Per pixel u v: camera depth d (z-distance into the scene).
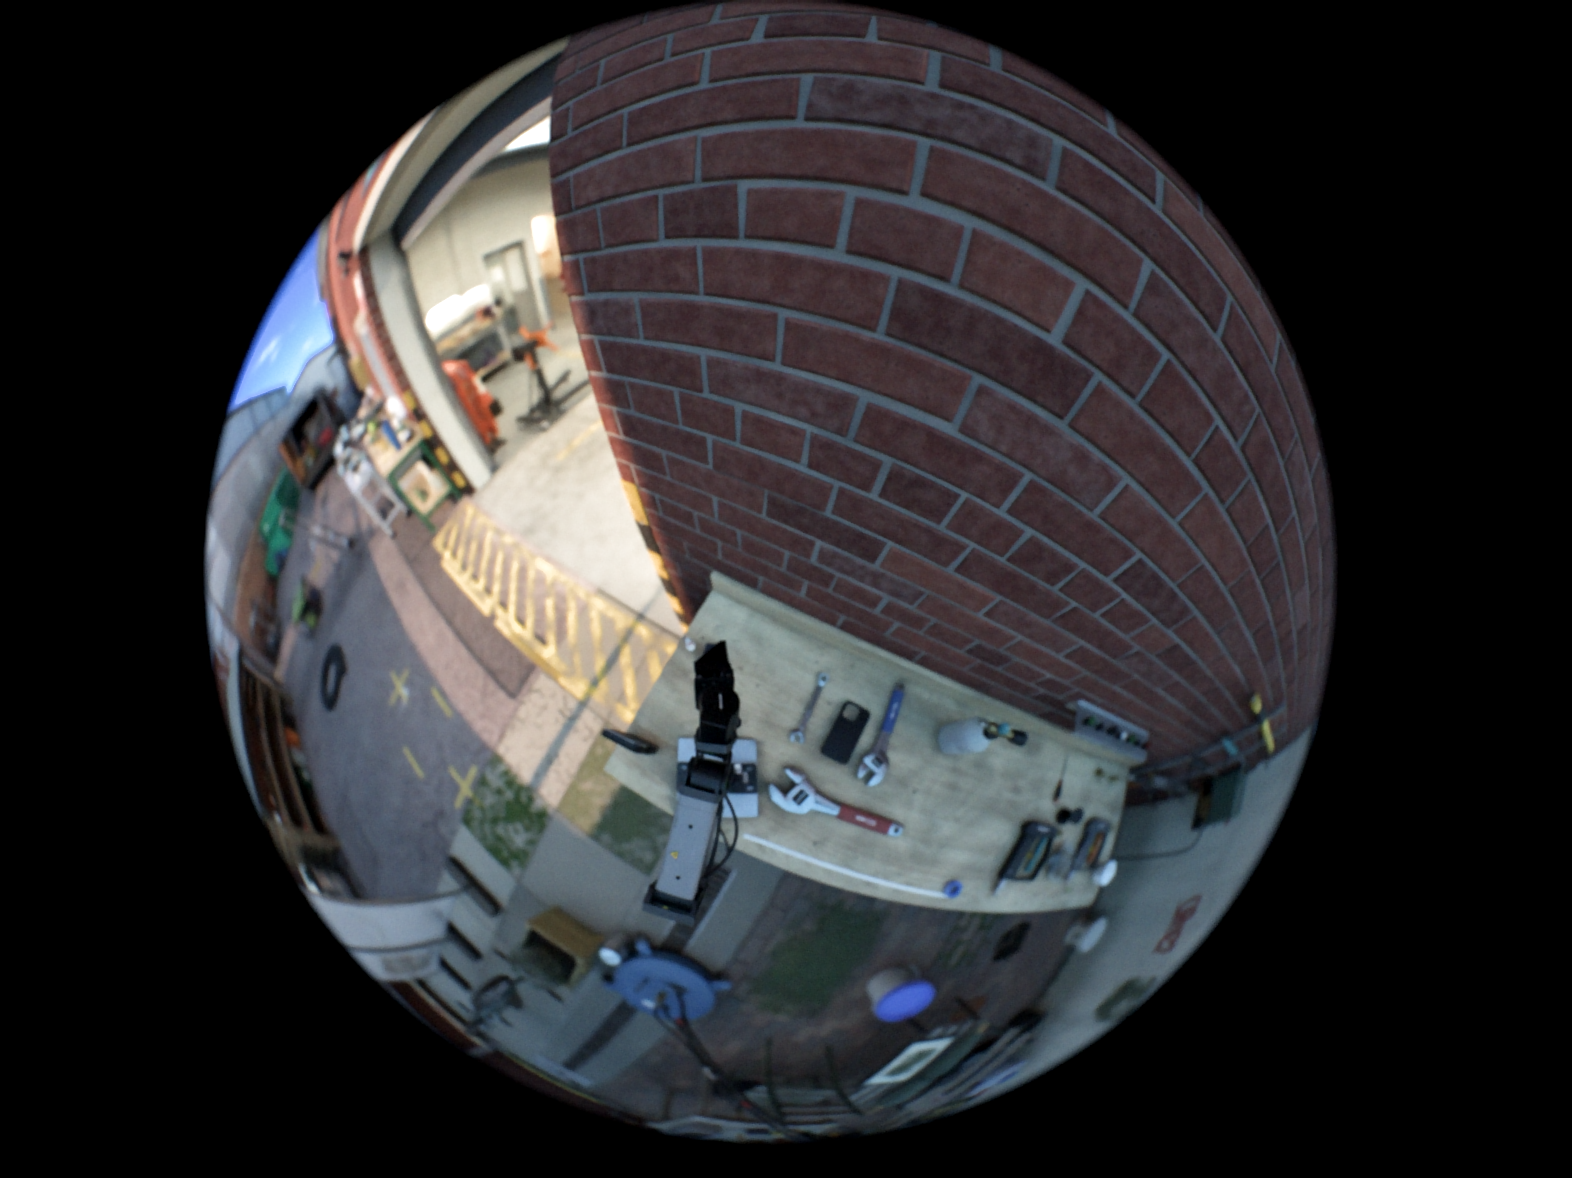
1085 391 0.206
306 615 1.059
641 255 0.285
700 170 0.178
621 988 0.626
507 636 1.677
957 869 0.575
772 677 0.843
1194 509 0.174
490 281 3.498
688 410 0.484
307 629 1.152
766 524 0.634
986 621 0.550
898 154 0.116
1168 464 0.177
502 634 1.679
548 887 0.978
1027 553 0.392
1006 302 0.191
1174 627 0.286
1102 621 0.390
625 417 0.560
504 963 0.522
